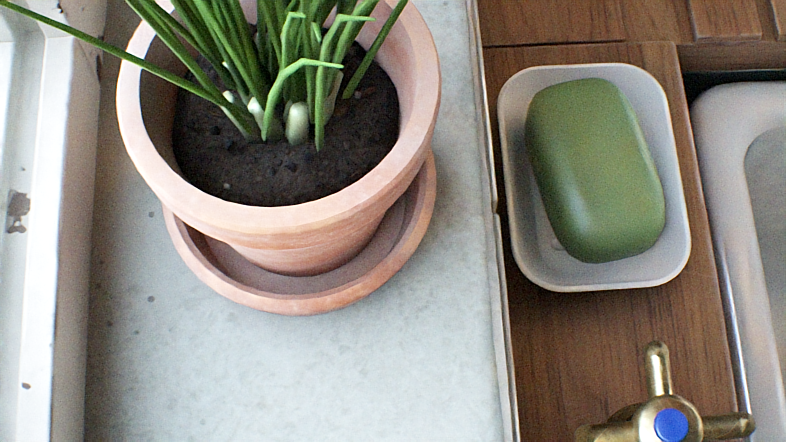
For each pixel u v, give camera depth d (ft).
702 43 2.070
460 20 1.365
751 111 2.137
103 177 1.285
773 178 2.371
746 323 1.969
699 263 1.868
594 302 1.844
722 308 1.997
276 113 1.032
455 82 1.328
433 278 1.233
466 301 1.222
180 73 1.093
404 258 1.170
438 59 1.022
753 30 2.049
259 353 1.201
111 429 1.169
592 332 1.824
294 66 0.645
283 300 1.147
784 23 2.055
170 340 1.208
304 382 1.188
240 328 1.212
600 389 1.786
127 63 1.020
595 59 2.025
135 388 1.187
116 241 1.254
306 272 1.192
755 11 2.066
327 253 1.118
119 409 1.178
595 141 1.800
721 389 1.783
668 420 1.374
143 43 1.028
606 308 1.840
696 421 1.384
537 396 1.783
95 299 1.227
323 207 0.960
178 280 1.235
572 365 1.803
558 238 1.810
